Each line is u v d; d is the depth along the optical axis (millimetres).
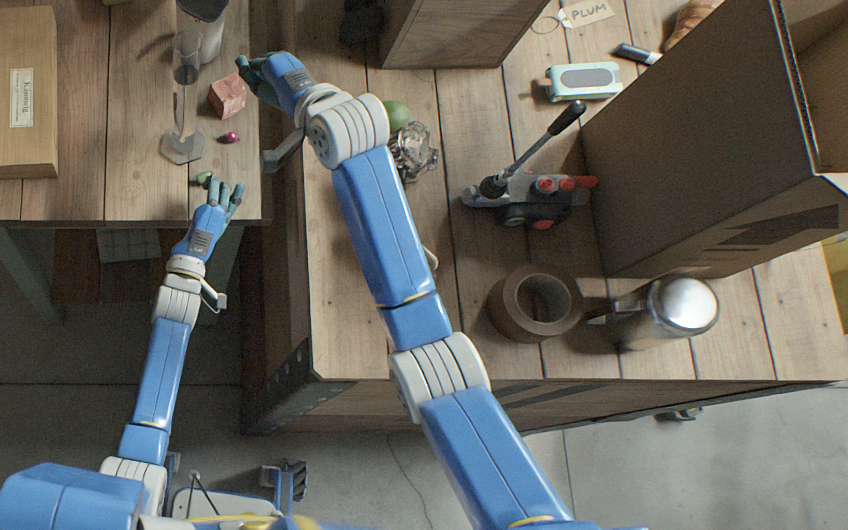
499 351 905
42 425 1775
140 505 516
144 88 1099
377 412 1267
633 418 1273
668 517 1651
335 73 1021
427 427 668
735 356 890
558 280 877
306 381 945
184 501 1379
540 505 544
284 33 1151
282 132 1169
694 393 996
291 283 1073
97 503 440
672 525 1646
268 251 1322
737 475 1669
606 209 919
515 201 908
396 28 948
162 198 1049
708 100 747
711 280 917
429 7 887
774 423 1696
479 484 582
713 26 741
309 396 1052
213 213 938
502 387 961
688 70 775
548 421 1382
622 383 916
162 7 1136
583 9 1030
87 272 1638
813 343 890
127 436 859
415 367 691
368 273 733
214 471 1727
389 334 725
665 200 809
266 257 1348
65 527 430
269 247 1309
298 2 1055
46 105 1045
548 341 906
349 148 676
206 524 675
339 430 1628
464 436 620
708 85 747
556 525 524
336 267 944
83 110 1093
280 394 1154
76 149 1076
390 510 1685
